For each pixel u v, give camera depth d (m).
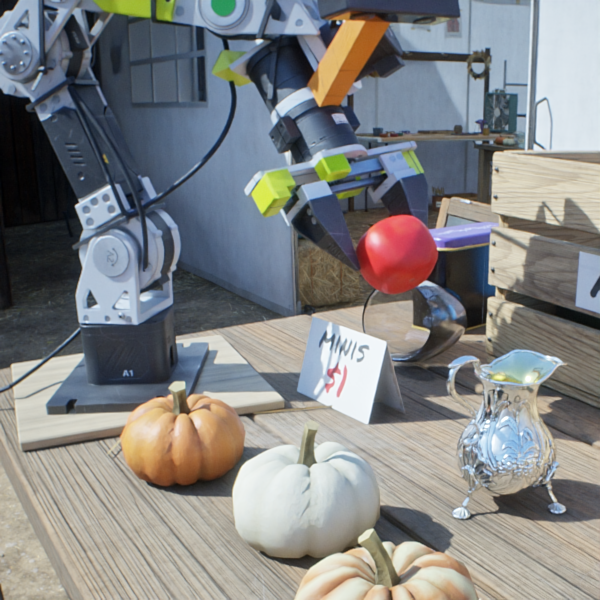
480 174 6.501
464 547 0.549
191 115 4.892
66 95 0.673
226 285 4.986
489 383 0.556
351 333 0.751
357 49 0.610
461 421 0.746
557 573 0.521
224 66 0.663
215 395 0.770
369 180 0.685
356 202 8.125
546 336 0.806
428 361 0.899
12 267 5.825
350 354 0.751
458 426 0.735
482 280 1.003
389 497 0.611
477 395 0.807
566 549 0.548
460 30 8.034
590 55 2.396
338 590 0.401
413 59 7.799
